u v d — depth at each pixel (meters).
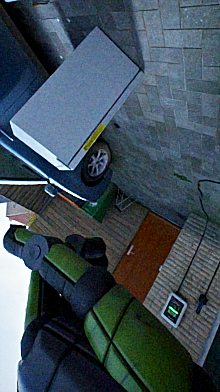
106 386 0.067
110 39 1.415
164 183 3.087
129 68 1.428
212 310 2.691
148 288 4.341
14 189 5.327
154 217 5.062
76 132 1.265
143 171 3.202
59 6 1.445
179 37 1.115
